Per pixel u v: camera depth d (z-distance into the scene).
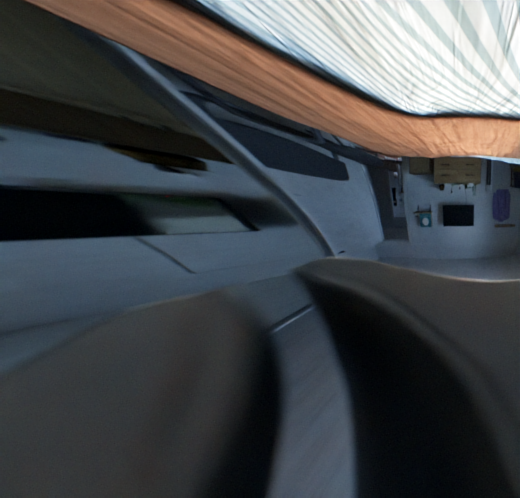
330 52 0.287
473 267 2.488
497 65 0.214
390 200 4.202
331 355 1.173
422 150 0.656
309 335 1.351
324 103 0.412
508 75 0.223
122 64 1.013
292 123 1.566
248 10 0.298
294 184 1.490
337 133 0.555
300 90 0.402
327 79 0.344
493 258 2.868
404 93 0.284
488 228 2.741
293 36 0.298
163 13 0.362
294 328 1.447
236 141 1.100
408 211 2.283
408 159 2.045
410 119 0.357
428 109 0.321
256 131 1.249
